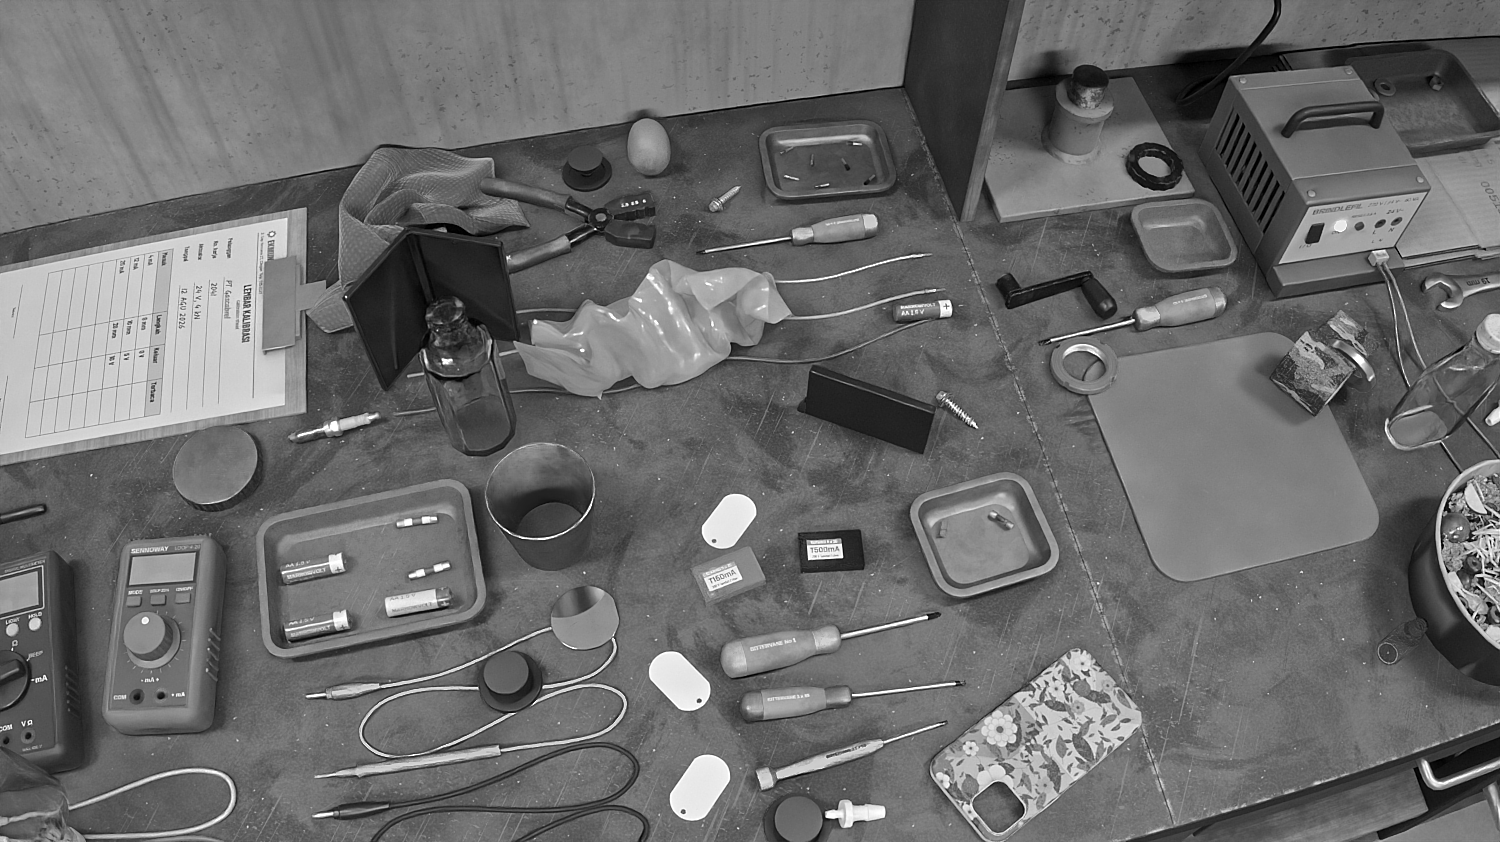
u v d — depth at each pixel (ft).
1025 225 3.620
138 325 3.408
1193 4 3.799
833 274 3.515
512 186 3.629
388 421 3.248
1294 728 2.780
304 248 3.557
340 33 3.348
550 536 2.792
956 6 3.293
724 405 3.277
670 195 3.677
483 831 2.667
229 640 2.905
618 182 3.706
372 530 3.067
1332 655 2.879
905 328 3.406
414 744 2.774
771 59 3.772
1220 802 2.688
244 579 2.994
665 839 2.662
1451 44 4.067
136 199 3.690
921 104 3.784
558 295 3.474
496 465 2.891
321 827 2.662
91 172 3.550
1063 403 3.281
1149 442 3.203
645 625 2.940
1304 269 3.433
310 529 3.050
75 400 3.268
